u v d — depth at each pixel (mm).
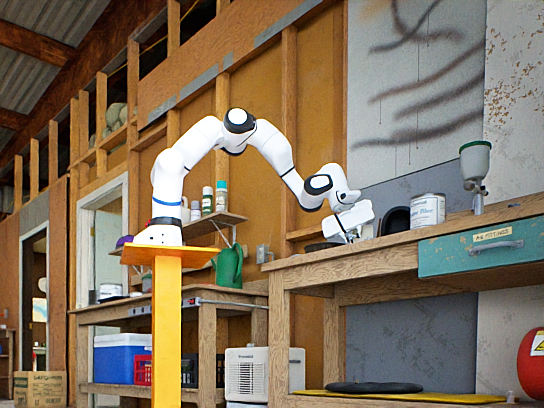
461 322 2150
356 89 2557
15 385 5315
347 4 2616
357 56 2552
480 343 2011
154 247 1853
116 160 4739
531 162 1894
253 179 3295
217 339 3439
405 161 2349
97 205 5012
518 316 1907
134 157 4395
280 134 2045
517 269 1533
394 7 2392
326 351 2491
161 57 5939
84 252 5128
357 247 1873
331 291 2439
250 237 3318
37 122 6535
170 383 1992
